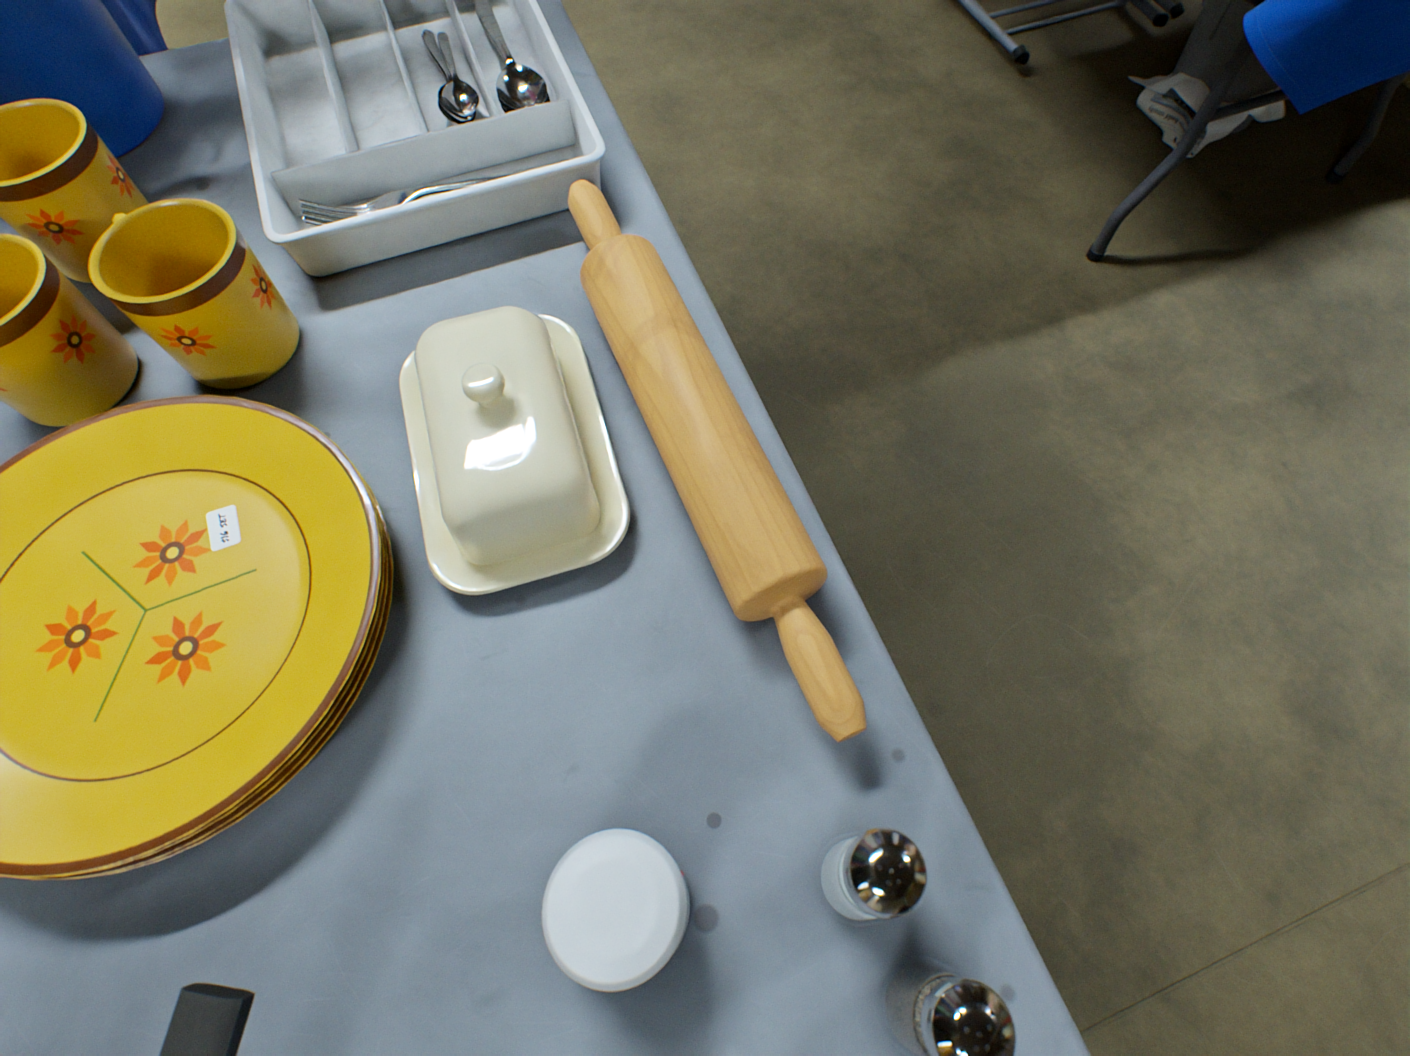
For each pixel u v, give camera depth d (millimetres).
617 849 338
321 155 618
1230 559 1271
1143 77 1820
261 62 660
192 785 375
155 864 390
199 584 430
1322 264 1559
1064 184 1661
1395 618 1226
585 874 332
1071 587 1249
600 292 500
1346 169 1631
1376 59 930
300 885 386
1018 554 1274
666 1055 355
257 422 463
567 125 607
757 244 1582
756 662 437
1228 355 1457
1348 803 1102
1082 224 1608
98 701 401
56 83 561
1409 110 1769
